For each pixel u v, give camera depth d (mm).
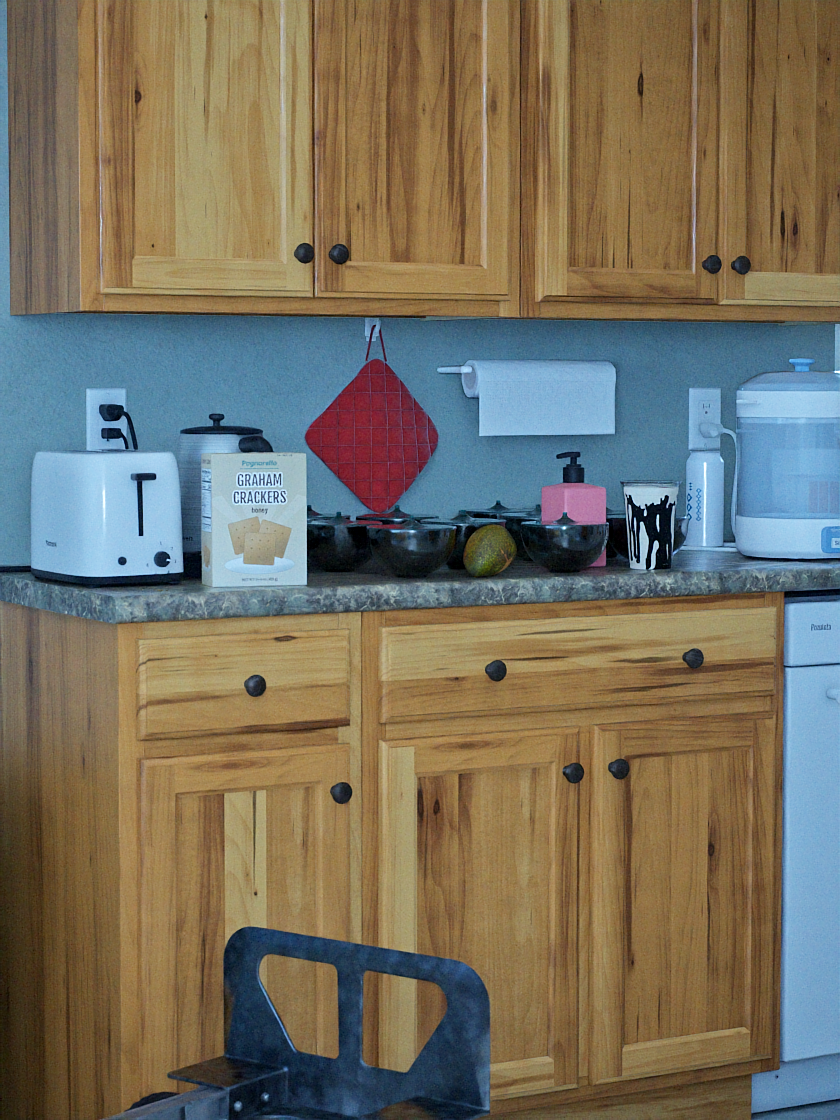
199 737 3684
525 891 3950
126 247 3891
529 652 3919
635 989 4060
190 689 3651
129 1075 3663
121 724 3625
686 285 4387
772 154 4466
